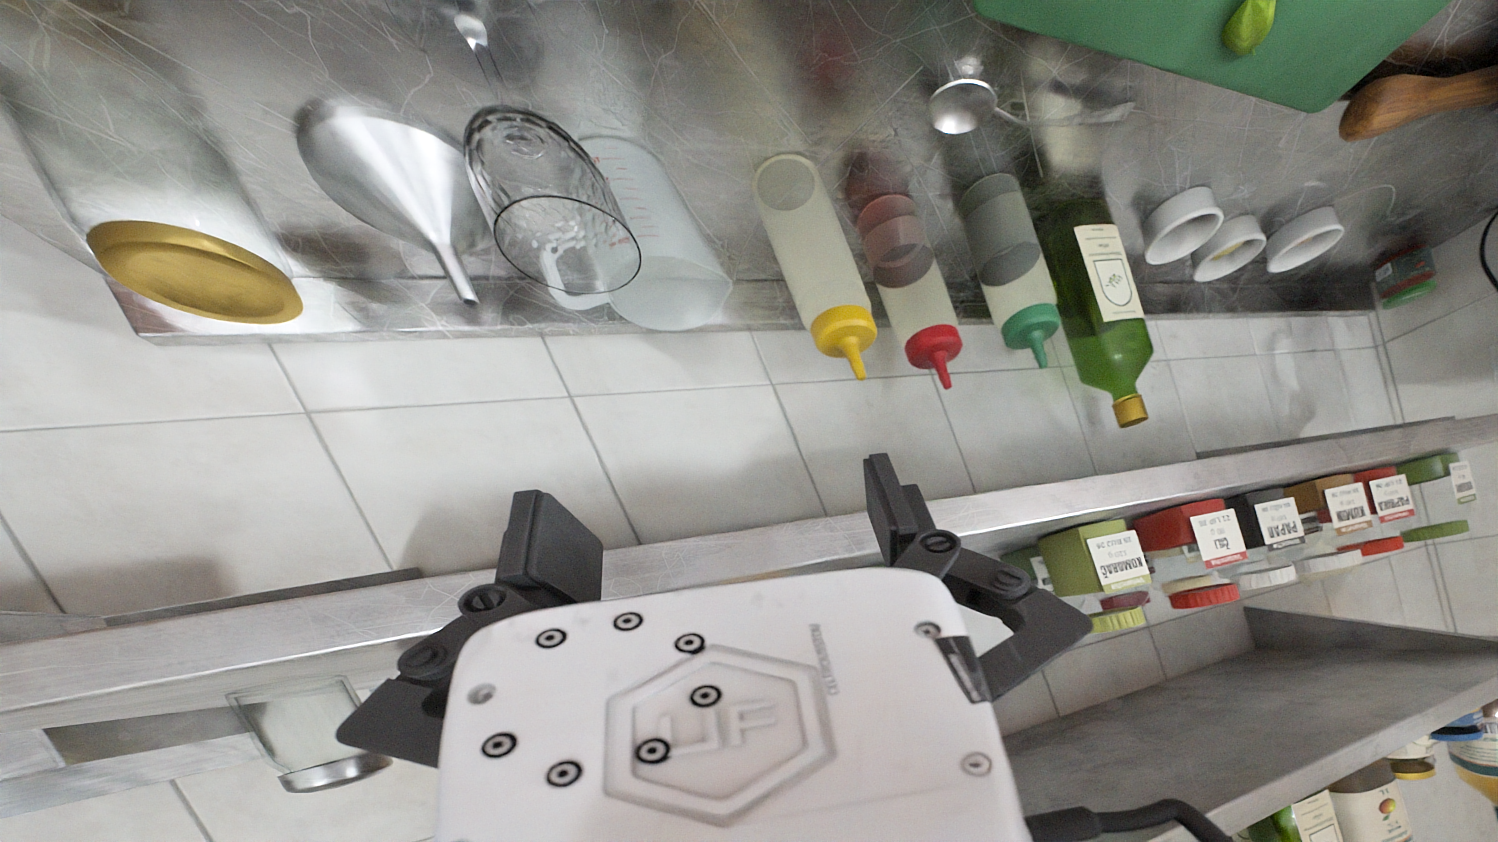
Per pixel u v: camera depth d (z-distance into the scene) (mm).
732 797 78
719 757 82
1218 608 775
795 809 77
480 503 459
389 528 437
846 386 576
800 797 78
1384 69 441
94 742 305
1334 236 649
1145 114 432
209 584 399
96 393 379
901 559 122
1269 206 596
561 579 129
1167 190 530
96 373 379
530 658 91
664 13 292
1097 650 696
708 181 402
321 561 422
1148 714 597
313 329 407
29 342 368
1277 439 821
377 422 435
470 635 115
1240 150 498
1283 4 355
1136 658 720
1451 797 988
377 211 339
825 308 549
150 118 286
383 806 436
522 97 317
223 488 402
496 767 81
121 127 288
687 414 519
